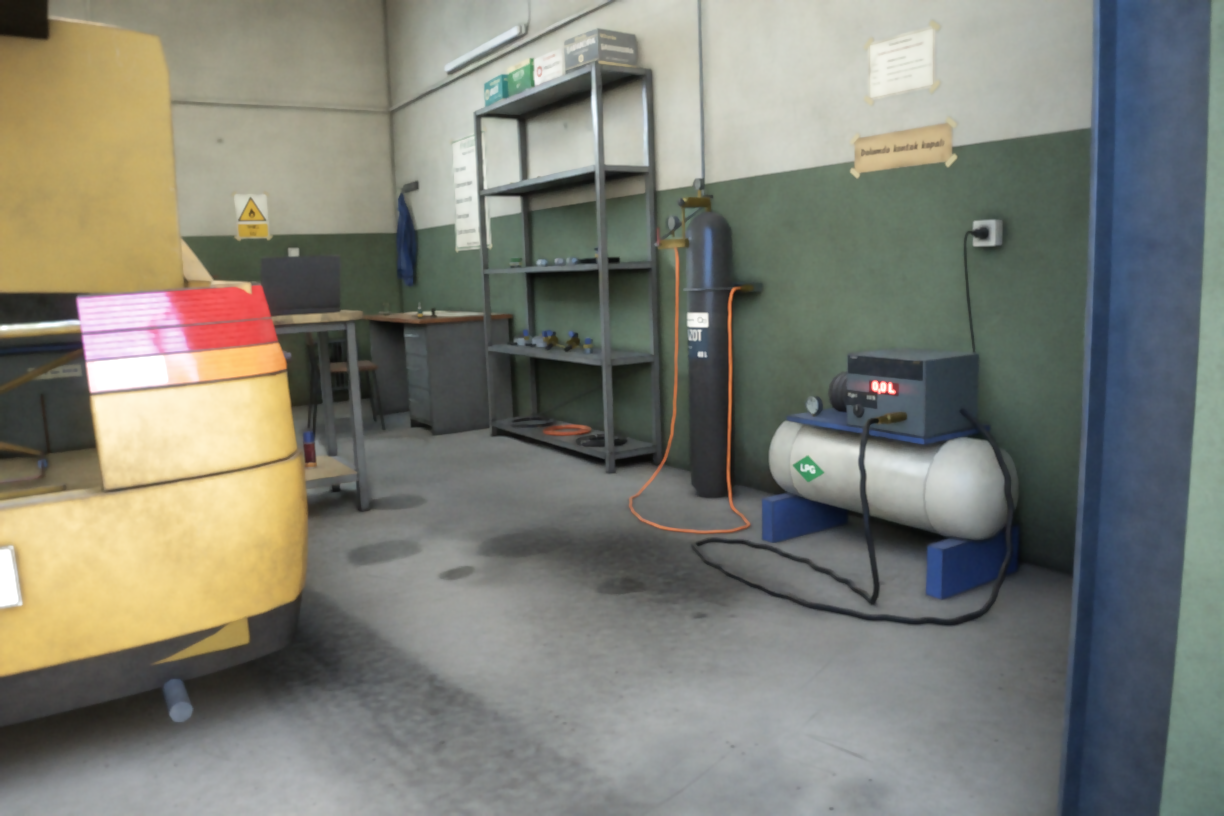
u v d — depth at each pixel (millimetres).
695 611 2644
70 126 2082
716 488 3913
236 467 1786
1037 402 2853
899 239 3244
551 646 2430
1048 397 2819
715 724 1979
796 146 3623
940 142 3046
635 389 4812
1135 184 1190
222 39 6675
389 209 7547
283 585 1902
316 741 1952
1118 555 1268
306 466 3982
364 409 6964
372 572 3089
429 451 5204
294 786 1774
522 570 3064
